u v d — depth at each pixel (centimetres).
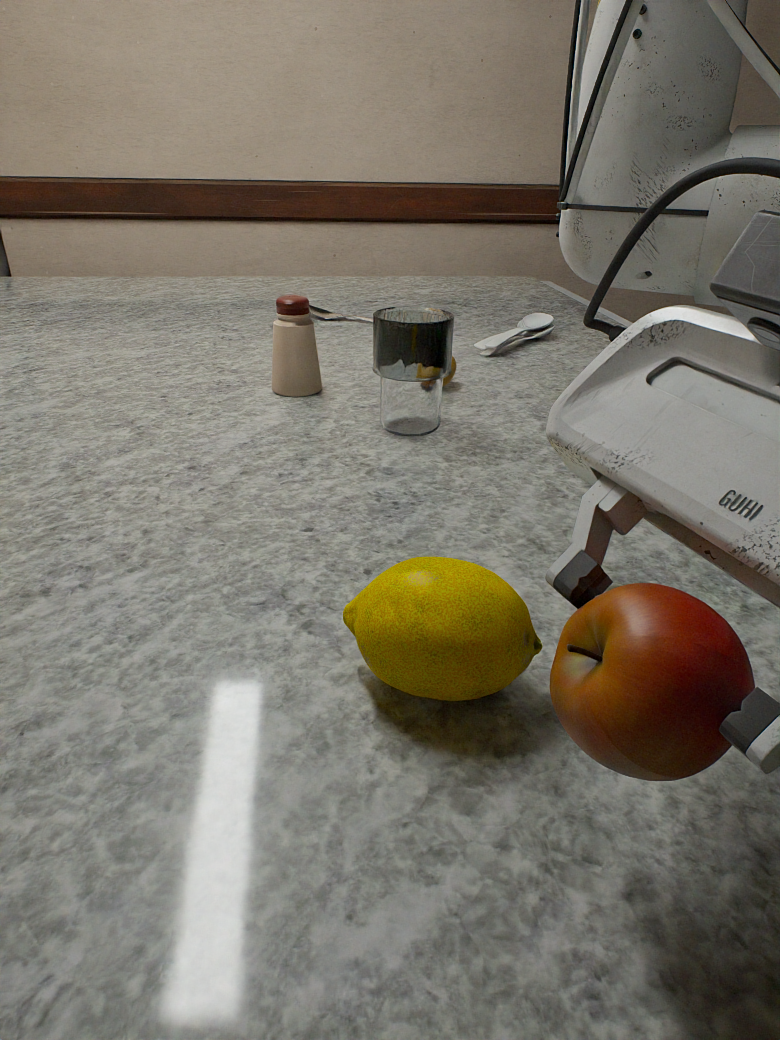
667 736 20.3
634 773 21.6
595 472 27.3
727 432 23.3
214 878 26.0
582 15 48.9
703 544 24.9
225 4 149.8
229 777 30.2
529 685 35.8
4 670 36.2
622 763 21.3
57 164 161.7
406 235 176.7
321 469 60.1
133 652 37.6
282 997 22.3
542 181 173.3
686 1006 22.3
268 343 100.1
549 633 39.8
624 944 24.0
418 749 31.8
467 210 173.7
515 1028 21.6
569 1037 21.4
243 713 33.7
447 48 157.6
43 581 43.7
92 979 22.7
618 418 26.3
